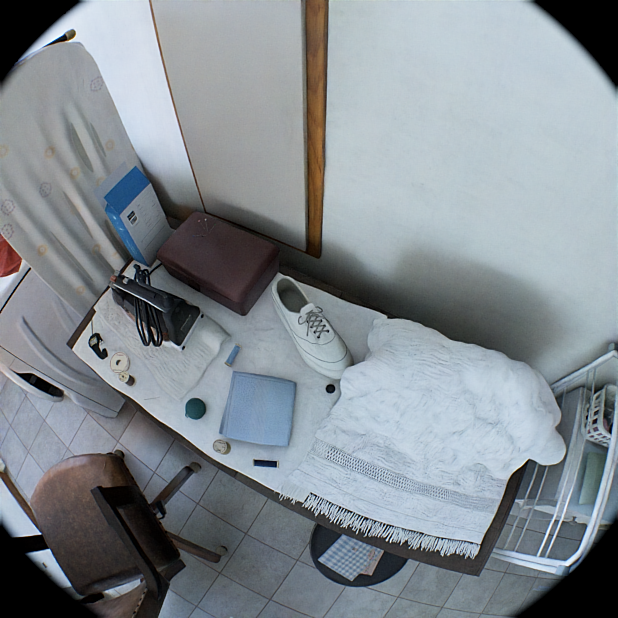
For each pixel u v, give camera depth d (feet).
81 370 3.612
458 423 1.754
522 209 1.716
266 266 2.699
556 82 0.986
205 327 2.715
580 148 1.167
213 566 3.597
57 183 2.213
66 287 2.744
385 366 1.799
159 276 3.025
